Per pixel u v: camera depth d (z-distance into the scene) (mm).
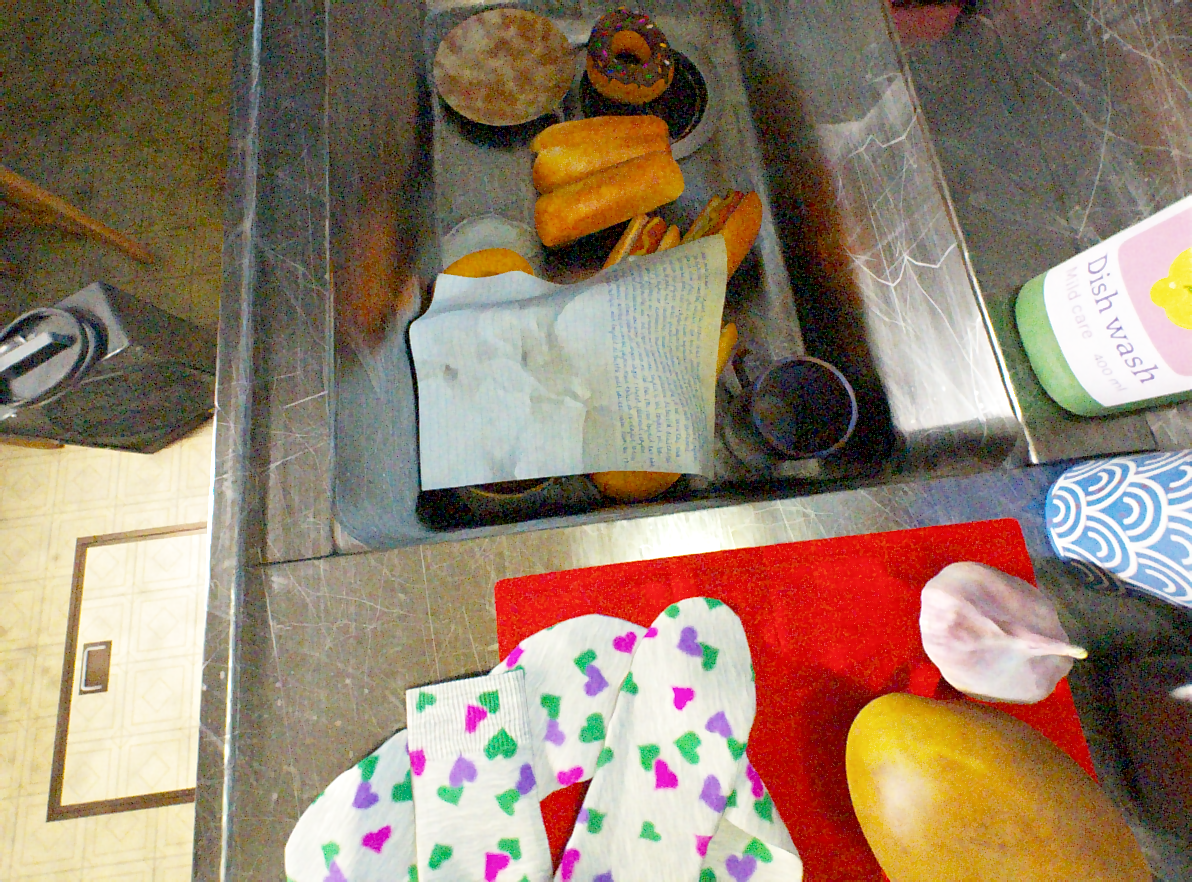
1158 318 182
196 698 931
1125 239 193
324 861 190
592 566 218
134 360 815
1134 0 218
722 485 393
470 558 220
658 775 193
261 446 232
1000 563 217
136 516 1008
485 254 397
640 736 199
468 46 481
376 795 192
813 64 366
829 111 353
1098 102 237
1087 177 246
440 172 461
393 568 219
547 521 269
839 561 218
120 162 1199
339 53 299
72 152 1206
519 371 334
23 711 928
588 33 497
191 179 1187
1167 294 178
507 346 327
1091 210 246
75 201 1175
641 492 337
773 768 200
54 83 1253
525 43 485
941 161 265
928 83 276
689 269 356
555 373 332
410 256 373
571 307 321
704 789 190
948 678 192
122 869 871
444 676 209
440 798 193
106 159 1201
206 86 1249
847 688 206
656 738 198
